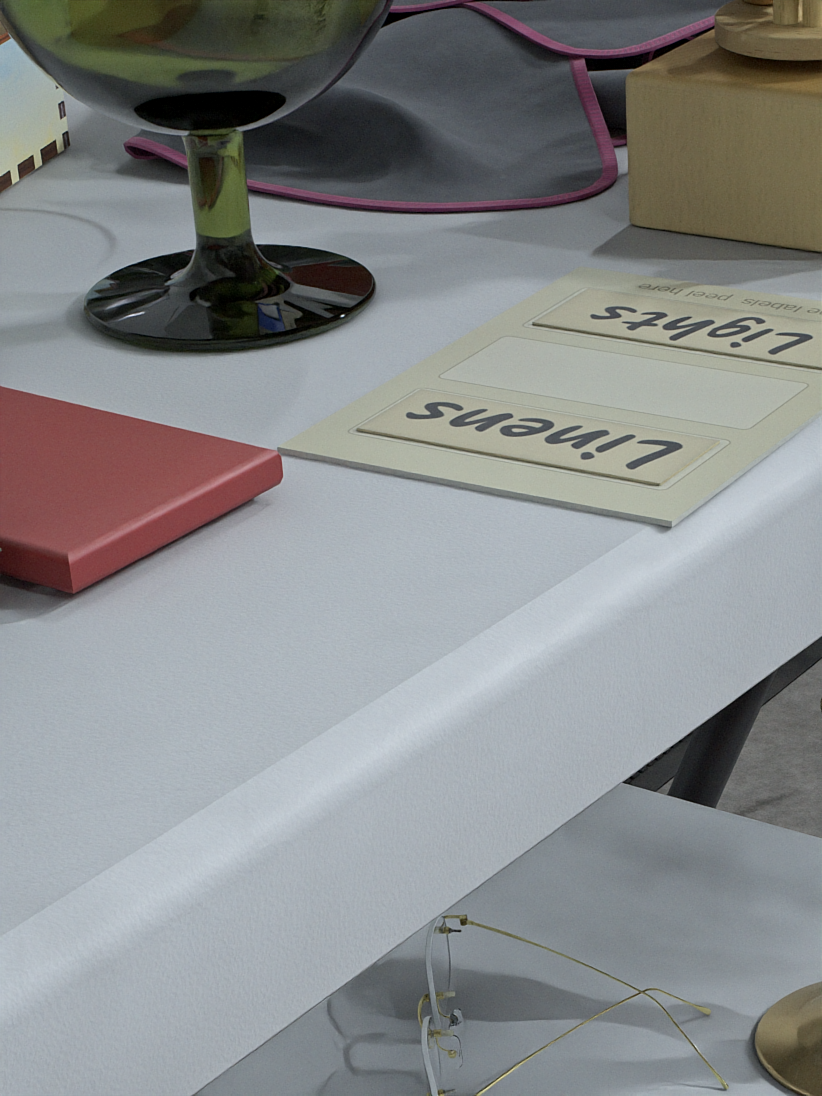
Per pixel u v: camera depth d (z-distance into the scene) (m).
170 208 0.748
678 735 0.578
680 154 0.703
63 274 0.709
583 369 0.637
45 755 0.498
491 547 0.563
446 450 0.602
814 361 0.632
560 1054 1.121
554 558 0.557
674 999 1.150
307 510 0.582
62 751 0.499
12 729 0.507
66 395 0.641
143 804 0.482
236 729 0.503
